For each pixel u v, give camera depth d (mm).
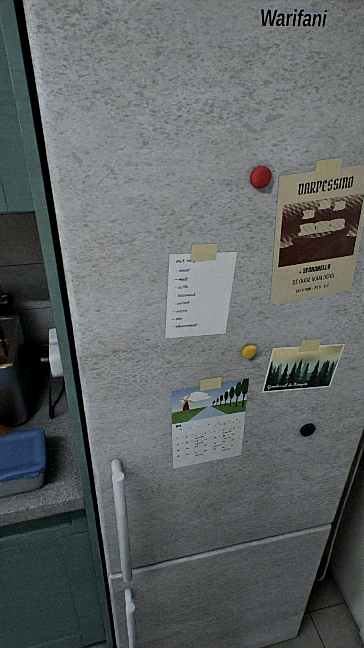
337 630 1604
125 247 626
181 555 1094
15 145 830
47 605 1263
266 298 734
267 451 955
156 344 731
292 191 641
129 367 743
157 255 645
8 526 1046
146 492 931
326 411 930
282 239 679
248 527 1099
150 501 951
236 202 630
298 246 693
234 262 681
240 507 1044
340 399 919
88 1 471
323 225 684
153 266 653
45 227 644
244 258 682
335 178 646
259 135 587
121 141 550
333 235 698
